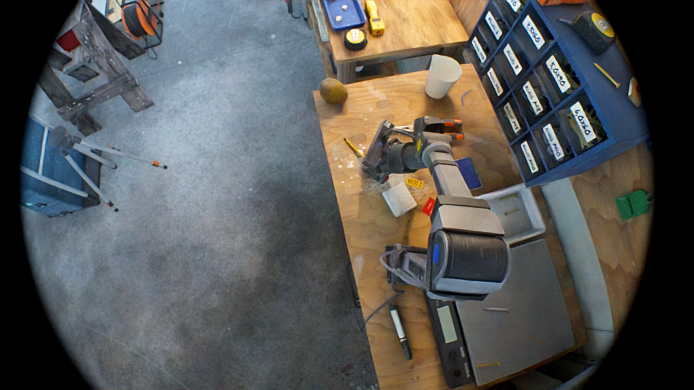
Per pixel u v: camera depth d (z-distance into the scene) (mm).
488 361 618
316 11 1709
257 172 1720
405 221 761
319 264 1559
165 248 1589
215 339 1446
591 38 414
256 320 1476
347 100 872
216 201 1669
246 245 1593
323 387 1376
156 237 1608
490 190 784
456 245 315
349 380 1385
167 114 1851
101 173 1732
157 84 1928
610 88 401
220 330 1460
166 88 1915
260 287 1526
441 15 977
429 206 771
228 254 1579
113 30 1619
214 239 1604
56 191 1329
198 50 2009
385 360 662
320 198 1668
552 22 440
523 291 663
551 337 627
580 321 672
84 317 1463
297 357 1421
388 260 728
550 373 846
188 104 1870
